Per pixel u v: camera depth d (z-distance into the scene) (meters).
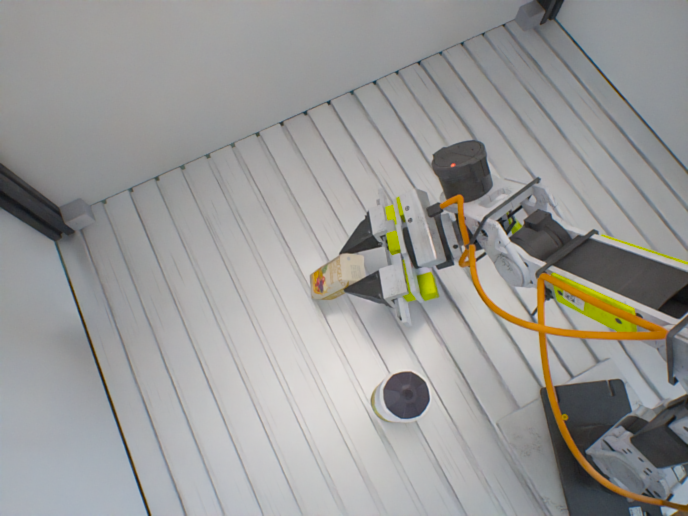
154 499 0.704
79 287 0.813
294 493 0.715
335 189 0.869
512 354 0.767
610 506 0.671
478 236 0.526
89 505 0.573
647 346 0.768
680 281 0.388
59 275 0.797
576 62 0.955
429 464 0.714
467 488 0.703
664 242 0.826
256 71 0.775
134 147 0.792
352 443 0.726
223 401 0.748
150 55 0.656
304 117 0.921
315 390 0.752
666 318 0.366
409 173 0.877
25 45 0.564
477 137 0.901
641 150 0.888
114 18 0.587
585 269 0.442
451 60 0.961
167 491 0.707
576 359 0.763
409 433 0.729
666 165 0.876
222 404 0.759
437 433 0.729
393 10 0.804
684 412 0.445
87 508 0.566
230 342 0.791
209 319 0.792
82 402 0.672
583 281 0.429
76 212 0.820
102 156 0.775
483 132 0.904
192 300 0.803
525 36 0.979
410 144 0.898
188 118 0.793
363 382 0.755
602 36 0.908
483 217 0.489
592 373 0.741
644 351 0.765
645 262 0.419
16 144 0.677
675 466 0.526
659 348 0.373
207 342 0.779
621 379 0.737
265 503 0.700
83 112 0.684
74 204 0.825
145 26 0.615
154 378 0.762
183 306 0.800
